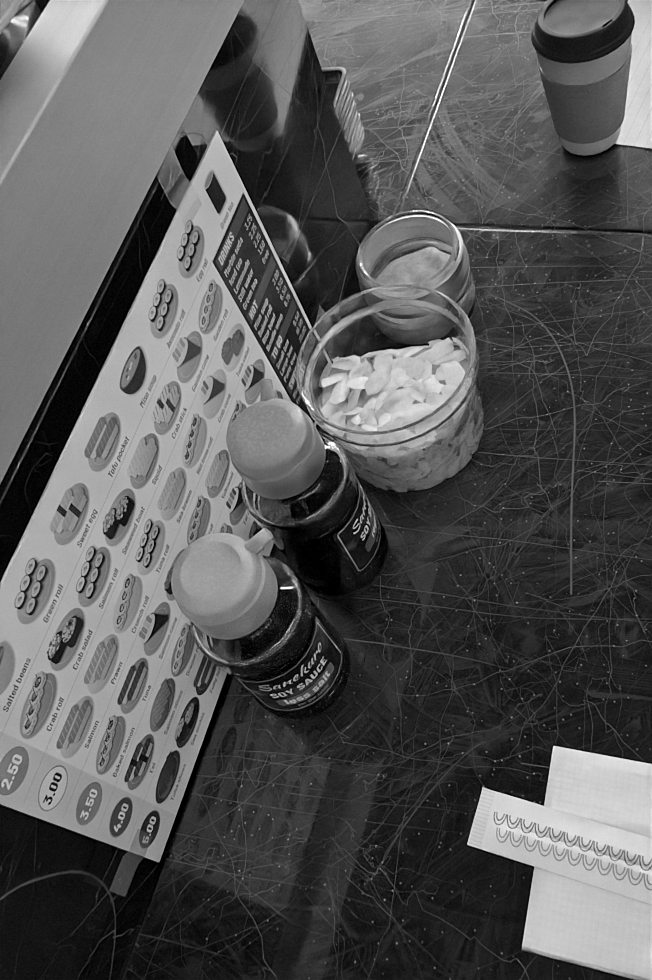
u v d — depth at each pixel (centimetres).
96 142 40.0
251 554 46.5
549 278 68.1
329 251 67.2
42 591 42.3
